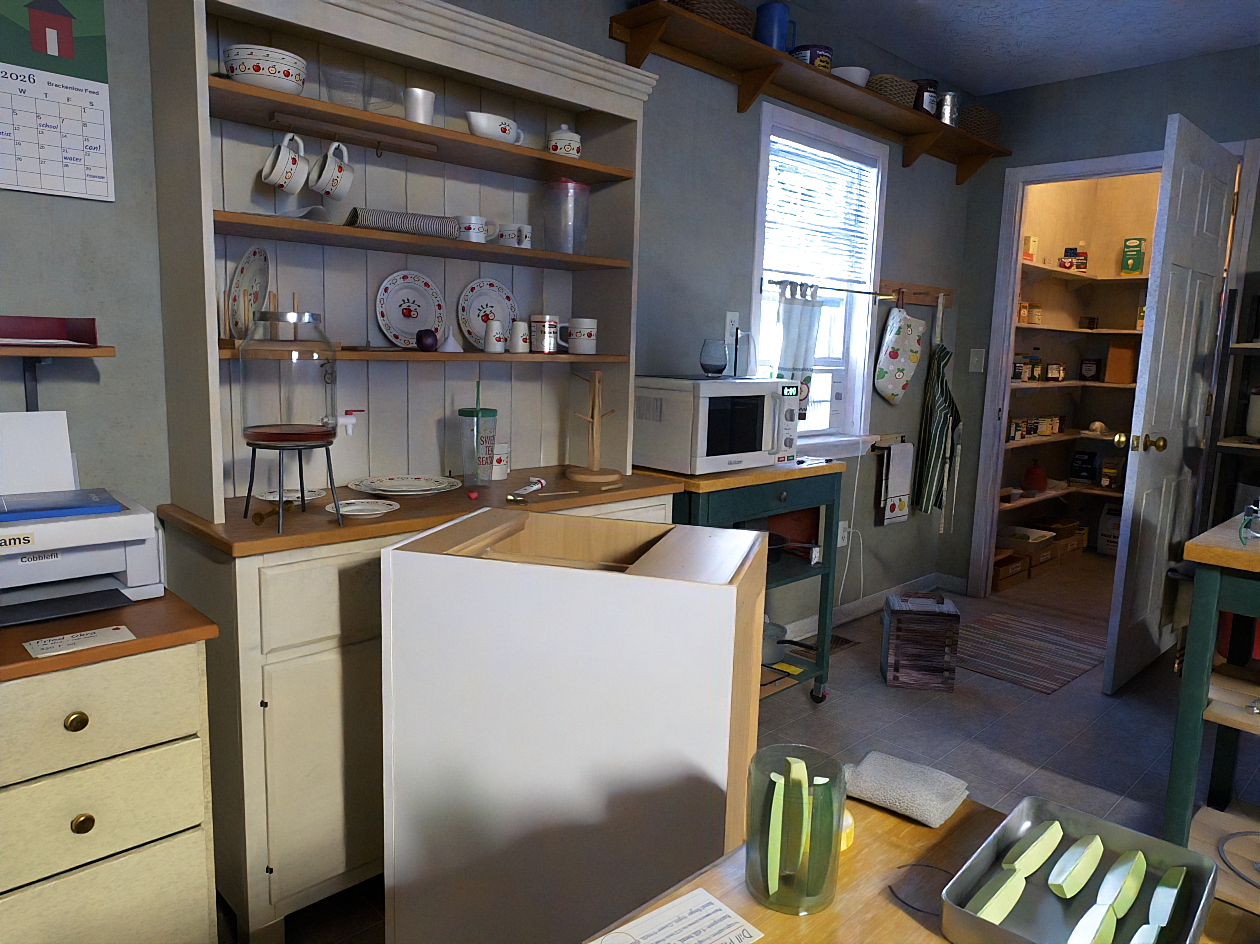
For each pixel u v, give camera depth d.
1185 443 3.439
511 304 2.389
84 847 1.339
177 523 1.746
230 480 1.935
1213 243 3.385
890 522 3.929
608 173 2.284
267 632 1.606
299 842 1.702
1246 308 3.487
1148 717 2.986
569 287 2.549
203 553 1.691
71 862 1.329
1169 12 3.106
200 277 1.624
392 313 2.149
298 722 1.669
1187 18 3.155
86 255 1.701
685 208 2.871
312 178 1.878
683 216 2.870
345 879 1.808
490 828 1.475
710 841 1.366
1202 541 1.804
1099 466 5.490
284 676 1.637
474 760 1.466
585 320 2.362
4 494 1.588
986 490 4.299
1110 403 5.511
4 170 1.582
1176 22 3.196
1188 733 1.838
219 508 1.679
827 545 2.922
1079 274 4.966
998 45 3.493
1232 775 2.181
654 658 1.351
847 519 3.847
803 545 2.893
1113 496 5.542
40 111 1.609
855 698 3.069
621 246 2.395
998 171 4.147
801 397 3.310
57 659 1.275
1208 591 1.791
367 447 2.159
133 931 1.406
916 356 3.789
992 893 0.735
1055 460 5.561
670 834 1.384
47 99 1.615
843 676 3.272
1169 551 3.485
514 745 1.441
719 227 3.002
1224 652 3.364
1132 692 3.204
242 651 1.595
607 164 2.409
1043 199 4.910
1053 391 5.386
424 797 1.503
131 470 1.805
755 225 3.130
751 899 0.747
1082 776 2.552
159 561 1.544
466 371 2.335
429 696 1.474
